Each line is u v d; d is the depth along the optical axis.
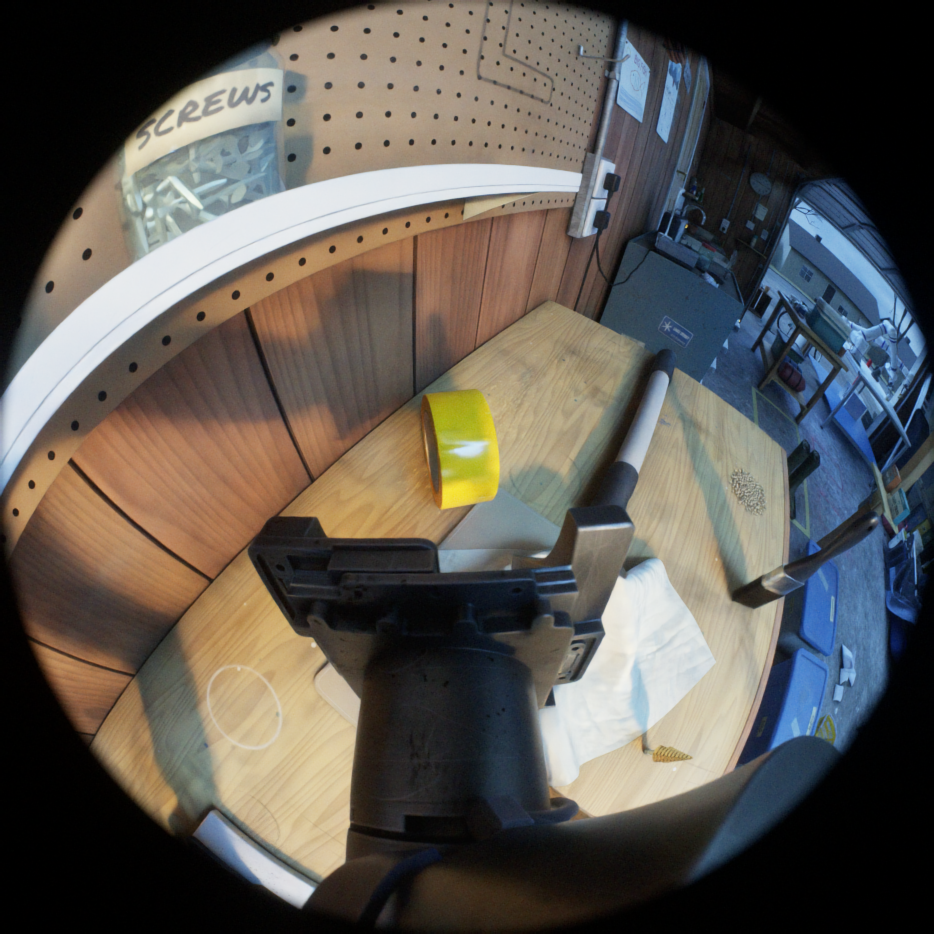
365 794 0.051
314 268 0.190
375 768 0.057
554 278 0.633
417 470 0.385
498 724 0.068
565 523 0.107
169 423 0.174
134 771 0.104
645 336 1.116
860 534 0.149
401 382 0.414
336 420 0.348
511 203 0.317
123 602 0.170
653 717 0.240
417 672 0.079
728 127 1.344
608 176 0.423
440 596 0.082
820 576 0.981
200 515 0.237
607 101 0.300
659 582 0.312
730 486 0.421
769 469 0.457
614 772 0.207
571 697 0.245
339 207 0.093
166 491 0.193
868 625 0.979
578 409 0.470
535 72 0.167
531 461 0.408
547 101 0.216
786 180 1.338
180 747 0.158
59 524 0.098
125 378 0.112
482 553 0.332
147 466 0.169
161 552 0.205
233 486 0.261
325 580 0.087
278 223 0.078
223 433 0.226
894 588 1.024
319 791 0.178
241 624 0.260
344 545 0.090
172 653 0.220
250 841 0.110
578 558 0.102
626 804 0.182
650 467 0.423
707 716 0.233
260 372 0.230
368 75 0.097
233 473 0.255
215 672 0.224
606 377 0.525
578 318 0.632
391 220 0.215
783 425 2.084
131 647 0.183
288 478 0.326
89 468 0.119
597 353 0.563
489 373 0.494
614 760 0.216
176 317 0.125
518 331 0.572
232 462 0.248
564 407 0.469
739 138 1.366
